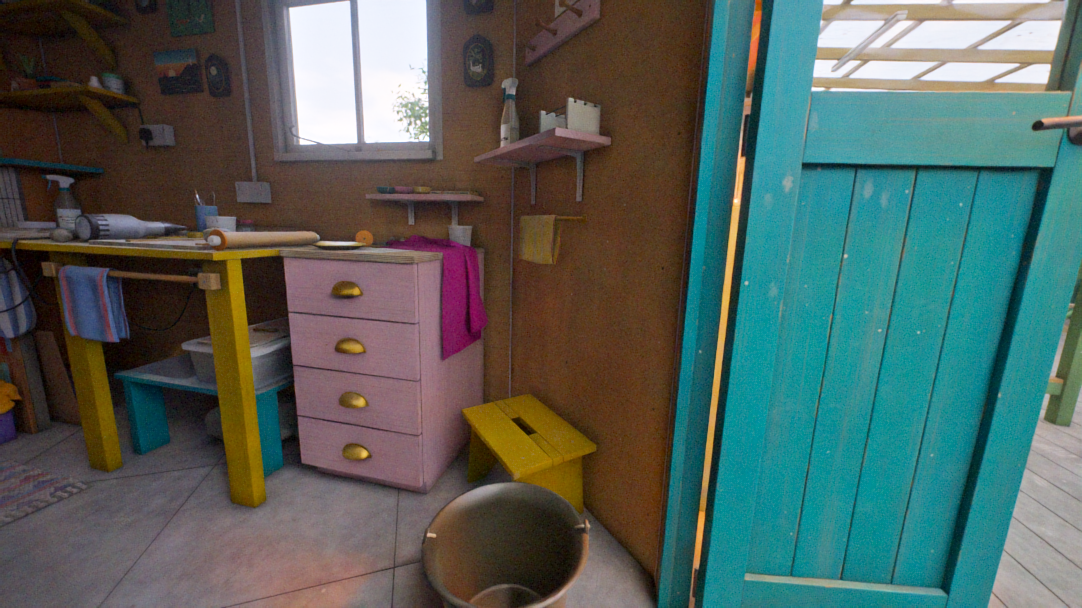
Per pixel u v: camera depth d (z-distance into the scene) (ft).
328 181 5.293
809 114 1.997
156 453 4.494
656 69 2.706
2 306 4.288
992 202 2.051
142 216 6.215
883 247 2.125
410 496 3.905
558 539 2.755
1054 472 4.615
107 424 4.092
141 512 3.596
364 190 5.184
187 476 4.112
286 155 5.271
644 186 2.873
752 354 2.228
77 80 6.078
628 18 2.898
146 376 4.256
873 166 2.060
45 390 4.994
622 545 3.363
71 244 3.553
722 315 3.431
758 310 2.182
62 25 5.729
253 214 5.685
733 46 2.123
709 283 2.351
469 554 2.820
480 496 2.886
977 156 1.979
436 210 4.982
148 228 4.215
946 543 2.398
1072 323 5.657
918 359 2.217
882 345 2.216
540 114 3.291
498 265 4.902
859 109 1.977
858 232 2.120
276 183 5.501
